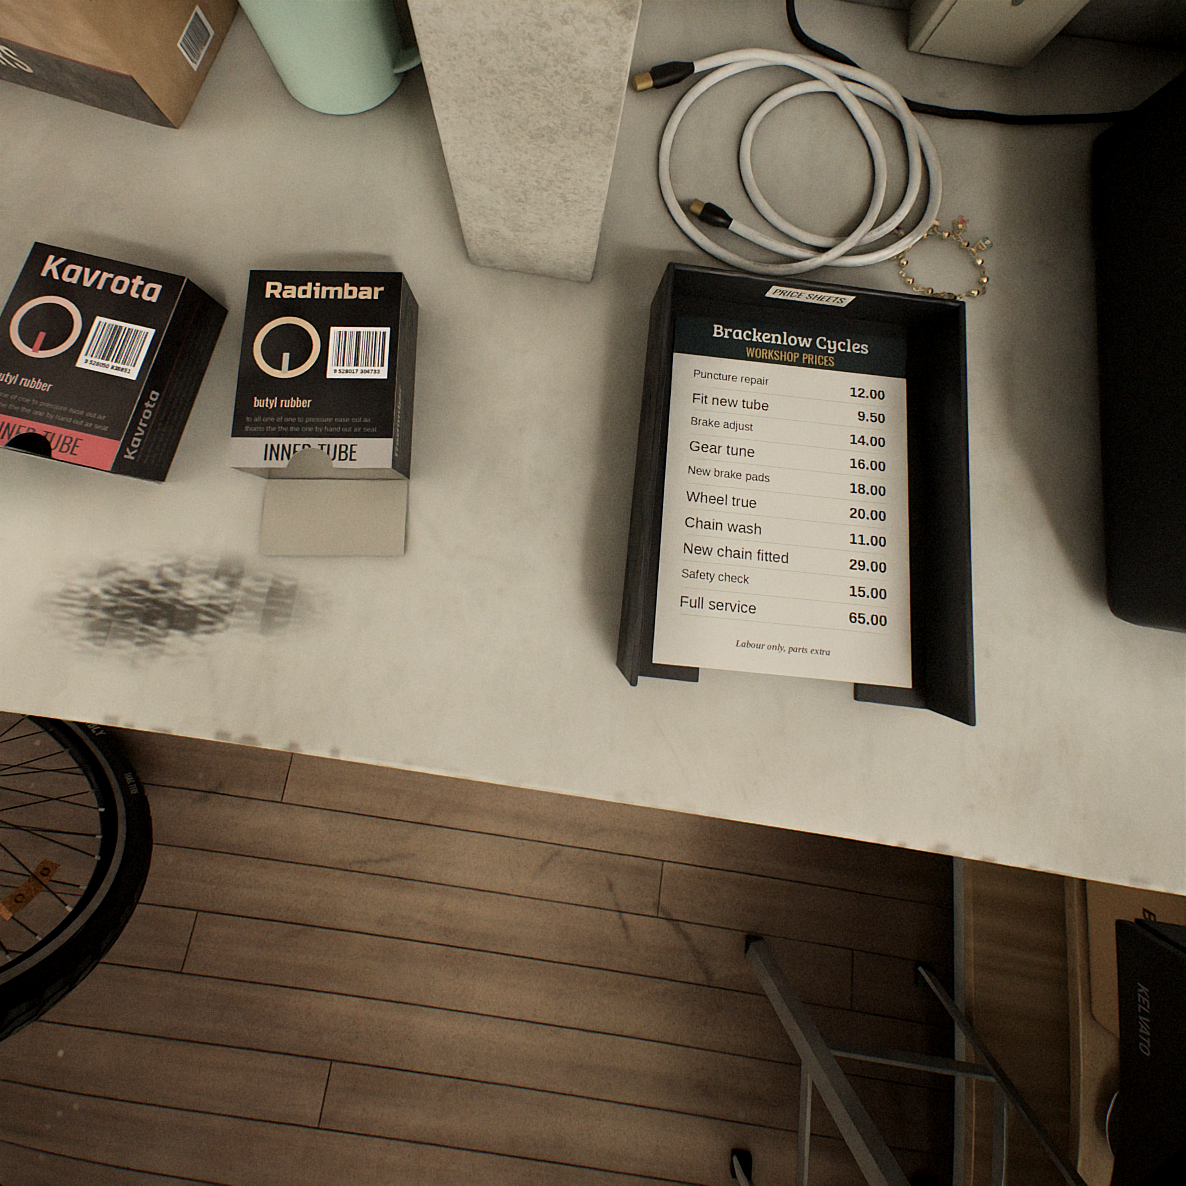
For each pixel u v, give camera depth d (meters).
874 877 1.074
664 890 1.055
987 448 0.392
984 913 0.980
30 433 0.366
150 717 0.337
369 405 0.331
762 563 0.345
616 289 0.404
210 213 0.403
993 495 0.386
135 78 0.369
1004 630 0.368
